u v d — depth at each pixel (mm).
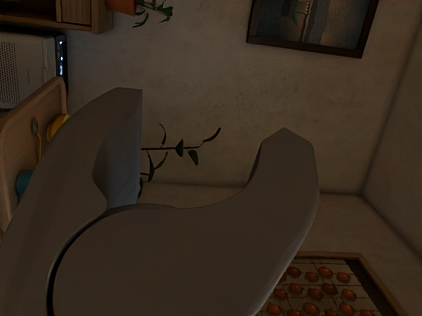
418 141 1538
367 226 1647
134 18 1446
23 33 1194
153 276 84
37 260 82
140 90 158
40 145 800
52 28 1427
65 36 1389
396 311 1142
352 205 1823
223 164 1775
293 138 149
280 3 1479
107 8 1267
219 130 1558
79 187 100
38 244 85
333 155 1827
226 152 1749
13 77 1204
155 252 88
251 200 107
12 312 73
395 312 1147
